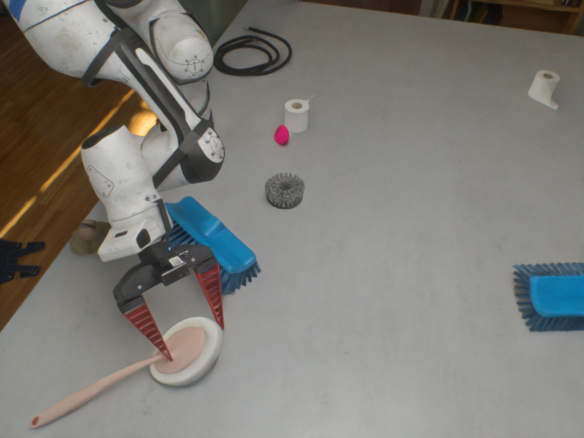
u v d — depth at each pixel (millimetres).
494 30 1727
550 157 1244
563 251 1029
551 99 1356
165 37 887
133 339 872
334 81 1478
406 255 1015
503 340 882
